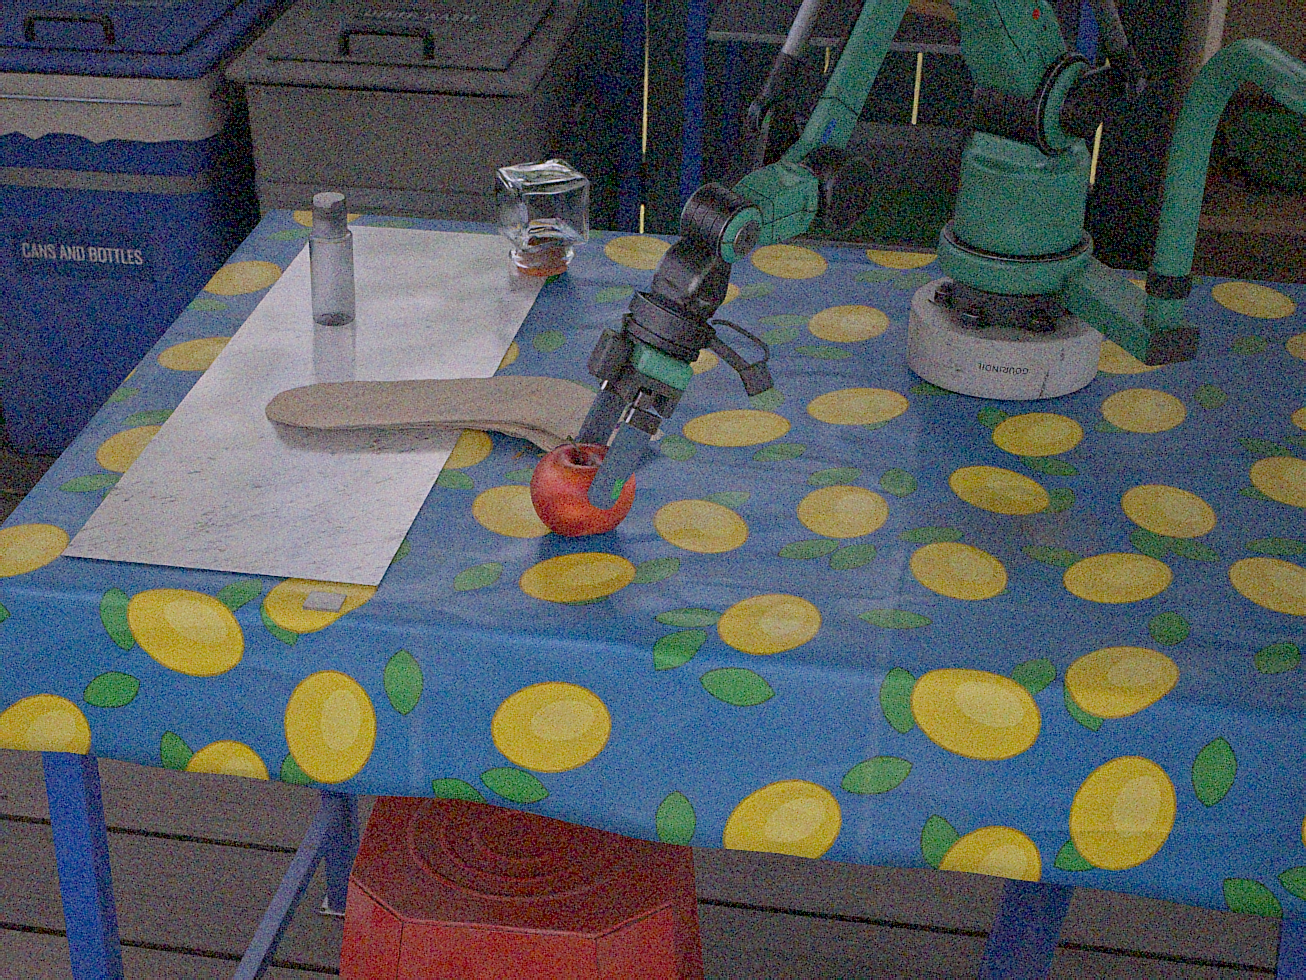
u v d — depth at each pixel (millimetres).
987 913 2478
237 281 1957
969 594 1505
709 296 1502
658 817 1514
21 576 1551
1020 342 1711
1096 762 1427
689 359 1513
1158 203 3256
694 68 2953
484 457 1678
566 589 1520
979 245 1705
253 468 1667
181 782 2714
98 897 1722
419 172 3002
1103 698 1406
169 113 3020
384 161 3004
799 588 1515
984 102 1661
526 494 1629
